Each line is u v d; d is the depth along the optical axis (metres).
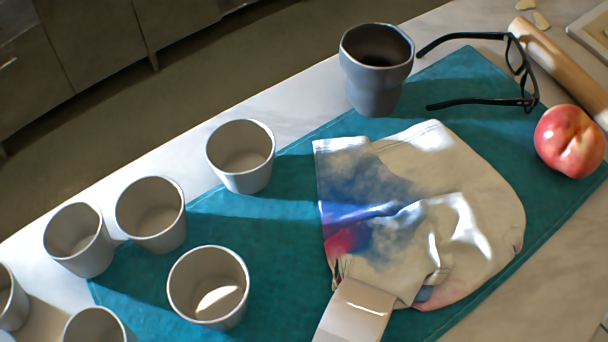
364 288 0.413
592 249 0.509
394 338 0.468
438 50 0.705
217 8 1.865
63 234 0.521
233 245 0.535
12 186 1.668
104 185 0.594
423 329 0.471
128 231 0.510
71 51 1.589
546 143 0.529
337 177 0.576
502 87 0.653
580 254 0.507
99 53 1.675
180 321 0.488
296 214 0.553
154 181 0.527
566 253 0.509
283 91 0.668
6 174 1.703
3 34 1.347
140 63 1.999
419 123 0.612
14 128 1.634
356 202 0.555
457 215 0.510
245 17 2.130
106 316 0.449
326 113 0.641
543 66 0.662
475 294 0.488
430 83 0.660
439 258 0.479
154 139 1.751
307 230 0.541
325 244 0.515
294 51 1.978
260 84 1.878
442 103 0.607
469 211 0.502
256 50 1.994
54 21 1.458
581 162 0.505
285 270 0.516
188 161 0.608
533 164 0.577
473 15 0.754
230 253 0.468
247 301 0.461
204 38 2.062
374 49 0.615
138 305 0.498
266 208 0.559
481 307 0.483
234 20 2.123
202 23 1.874
